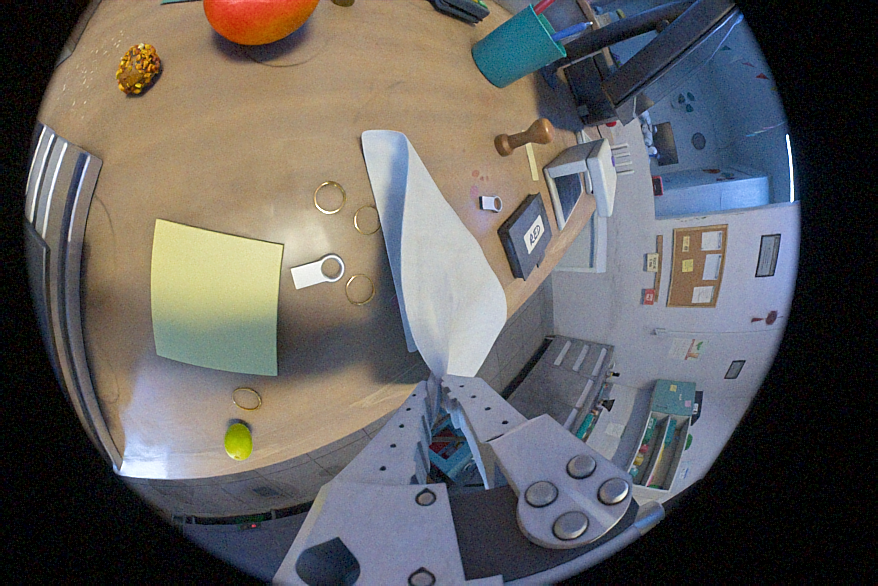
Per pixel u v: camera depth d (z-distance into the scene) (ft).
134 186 0.189
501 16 0.986
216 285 0.259
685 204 4.203
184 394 0.192
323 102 0.408
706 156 4.335
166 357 0.177
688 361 2.061
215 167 0.291
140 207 0.199
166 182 0.234
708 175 3.622
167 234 0.215
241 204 0.318
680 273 2.691
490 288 0.593
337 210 0.409
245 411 0.258
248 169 0.327
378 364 0.430
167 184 0.235
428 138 0.549
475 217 0.619
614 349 4.484
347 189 0.429
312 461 2.357
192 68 0.242
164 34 0.172
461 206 0.592
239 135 0.316
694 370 1.760
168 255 0.214
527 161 0.827
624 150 3.590
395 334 0.459
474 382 0.243
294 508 1.665
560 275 6.037
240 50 0.300
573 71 1.485
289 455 0.276
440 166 0.563
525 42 0.530
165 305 0.198
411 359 0.475
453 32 0.670
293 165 0.373
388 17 0.512
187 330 0.215
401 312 0.459
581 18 1.058
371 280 0.435
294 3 0.226
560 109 1.237
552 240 0.911
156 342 0.171
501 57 0.625
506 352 5.369
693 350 2.001
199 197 0.274
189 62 0.235
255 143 0.334
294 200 0.372
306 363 0.350
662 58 0.321
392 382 0.442
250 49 0.312
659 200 5.236
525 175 0.804
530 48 0.538
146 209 0.207
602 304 4.862
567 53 0.973
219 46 0.270
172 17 0.169
